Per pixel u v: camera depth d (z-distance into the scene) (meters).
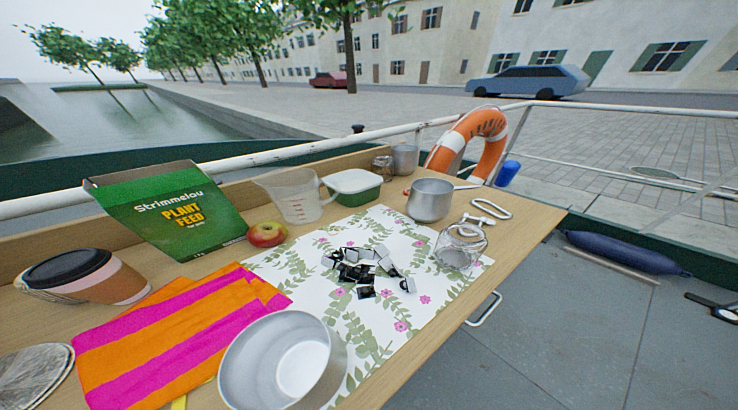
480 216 0.462
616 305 1.043
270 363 0.216
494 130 0.847
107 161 2.190
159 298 0.299
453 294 0.298
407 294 0.299
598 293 1.101
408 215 0.470
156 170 0.313
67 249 0.347
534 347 0.892
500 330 0.952
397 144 0.630
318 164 0.544
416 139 0.802
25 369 0.228
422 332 0.258
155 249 0.391
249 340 0.181
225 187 0.439
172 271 0.346
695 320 0.975
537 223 0.437
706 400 0.741
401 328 0.260
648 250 1.185
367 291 0.301
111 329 0.256
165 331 0.257
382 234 0.412
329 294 0.302
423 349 0.242
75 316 0.283
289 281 0.322
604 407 0.730
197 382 0.216
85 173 2.177
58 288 0.231
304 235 0.413
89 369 0.218
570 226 1.474
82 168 2.142
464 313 0.277
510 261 0.351
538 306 1.046
